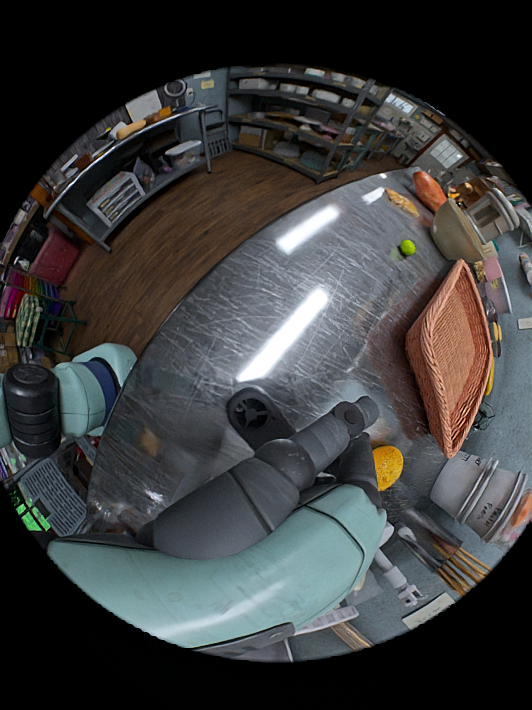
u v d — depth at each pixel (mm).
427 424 204
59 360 765
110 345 257
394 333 186
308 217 168
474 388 191
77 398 146
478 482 111
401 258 191
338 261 173
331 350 173
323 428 58
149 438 145
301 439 53
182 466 151
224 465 158
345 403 70
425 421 202
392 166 1415
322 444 53
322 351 171
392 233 190
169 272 977
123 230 862
